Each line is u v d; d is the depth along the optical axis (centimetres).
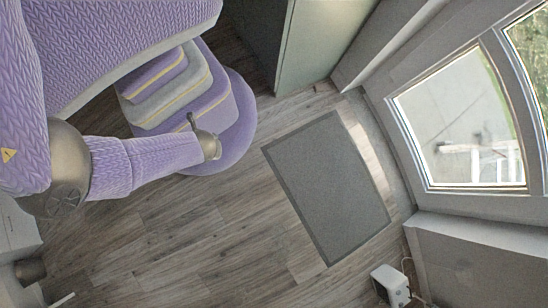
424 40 50.0
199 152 31.8
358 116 100.6
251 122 79.3
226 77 48.8
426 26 45.3
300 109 97.4
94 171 12.5
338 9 43.2
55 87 10.2
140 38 15.0
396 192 100.0
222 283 87.0
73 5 5.8
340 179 96.3
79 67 11.4
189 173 78.1
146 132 45.1
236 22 79.5
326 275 92.6
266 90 96.3
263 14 50.9
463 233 57.5
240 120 75.6
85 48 10.4
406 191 100.8
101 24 9.8
